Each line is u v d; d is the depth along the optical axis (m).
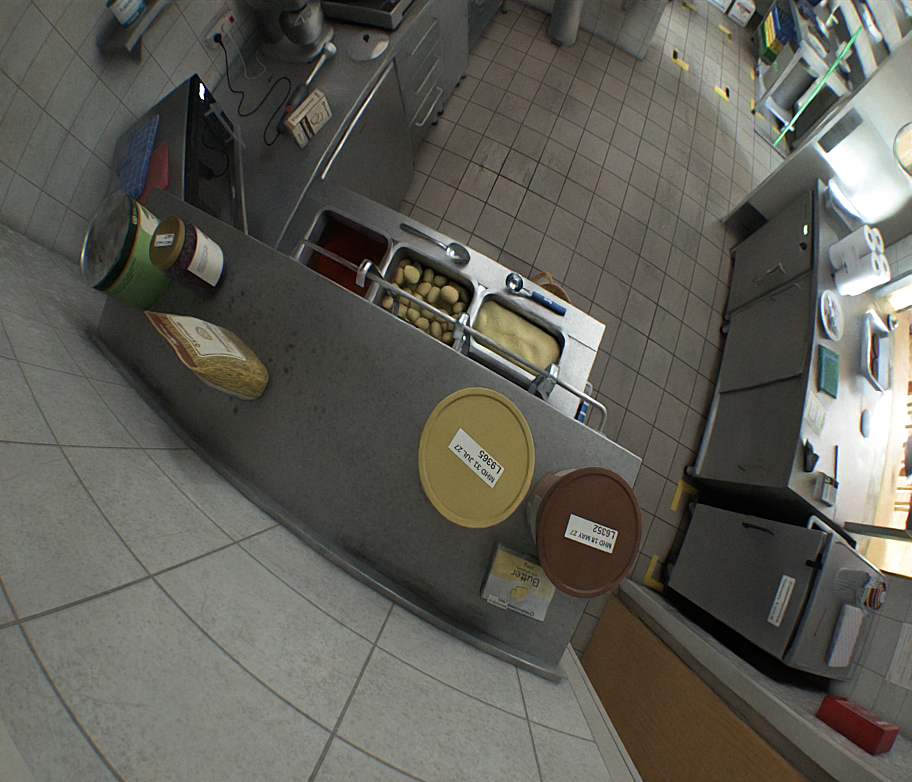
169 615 0.218
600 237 2.153
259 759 0.164
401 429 0.549
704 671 1.022
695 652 1.108
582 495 0.392
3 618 0.078
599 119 2.253
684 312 2.100
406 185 2.104
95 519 0.228
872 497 1.050
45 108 0.517
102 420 0.365
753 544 1.233
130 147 0.810
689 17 2.423
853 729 0.399
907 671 0.460
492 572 0.490
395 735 0.258
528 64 2.309
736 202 2.190
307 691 0.252
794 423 1.161
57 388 0.317
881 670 0.601
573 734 0.360
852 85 1.367
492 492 0.393
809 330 1.174
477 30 2.136
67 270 0.759
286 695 0.234
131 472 0.336
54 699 0.080
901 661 0.515
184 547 0.307
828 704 0.536
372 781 0.199
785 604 0.924
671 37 2.375
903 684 0.451
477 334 0.574
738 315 1.859
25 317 0.349
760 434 1.399
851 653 0.756
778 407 1.320
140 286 0.511
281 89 1.304
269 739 0.185
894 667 0.539
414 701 0.314
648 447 2.017
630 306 2.106
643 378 2.060
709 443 1.816
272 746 0.181
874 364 1.105
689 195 2.190
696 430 2.022
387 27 1.308
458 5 1.605
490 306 1.213
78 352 0.448
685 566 1.656
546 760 0.298
